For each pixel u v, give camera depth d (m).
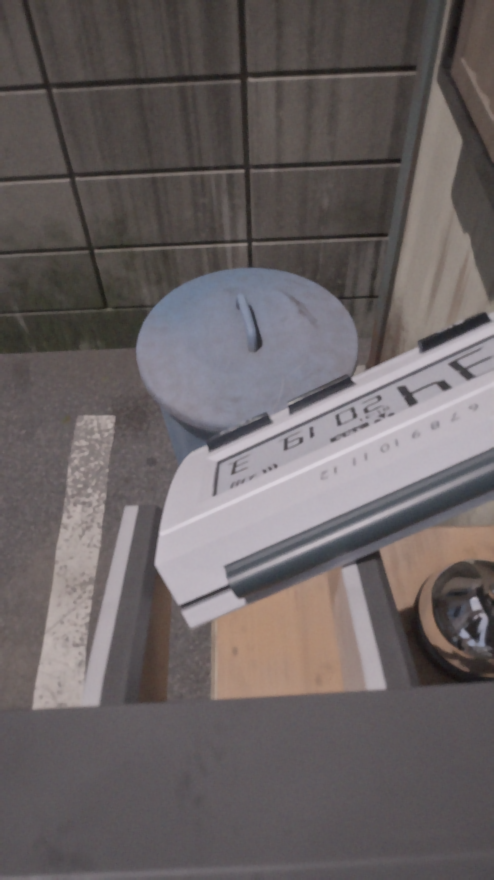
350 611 0.117
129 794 0.081
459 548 0.476
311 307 1.242
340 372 1.162
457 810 0.077
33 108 1.337
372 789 0.080
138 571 0.130
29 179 1.474
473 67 0.745
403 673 0.105
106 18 1.204
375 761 0.083
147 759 0.085
